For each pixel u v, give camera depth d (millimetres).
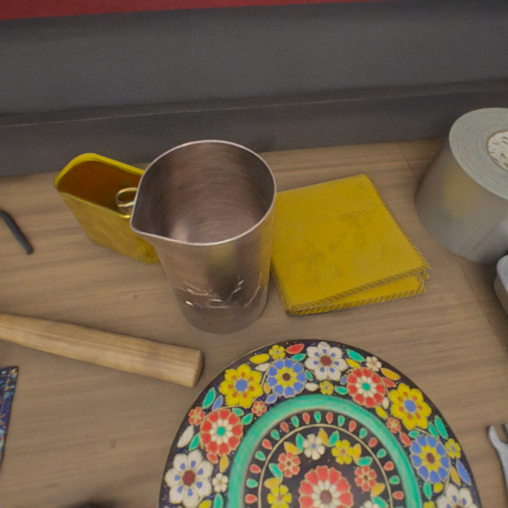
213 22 350
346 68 413
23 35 332
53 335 300
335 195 412
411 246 377
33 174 433
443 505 205
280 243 375
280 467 209
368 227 390
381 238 383
